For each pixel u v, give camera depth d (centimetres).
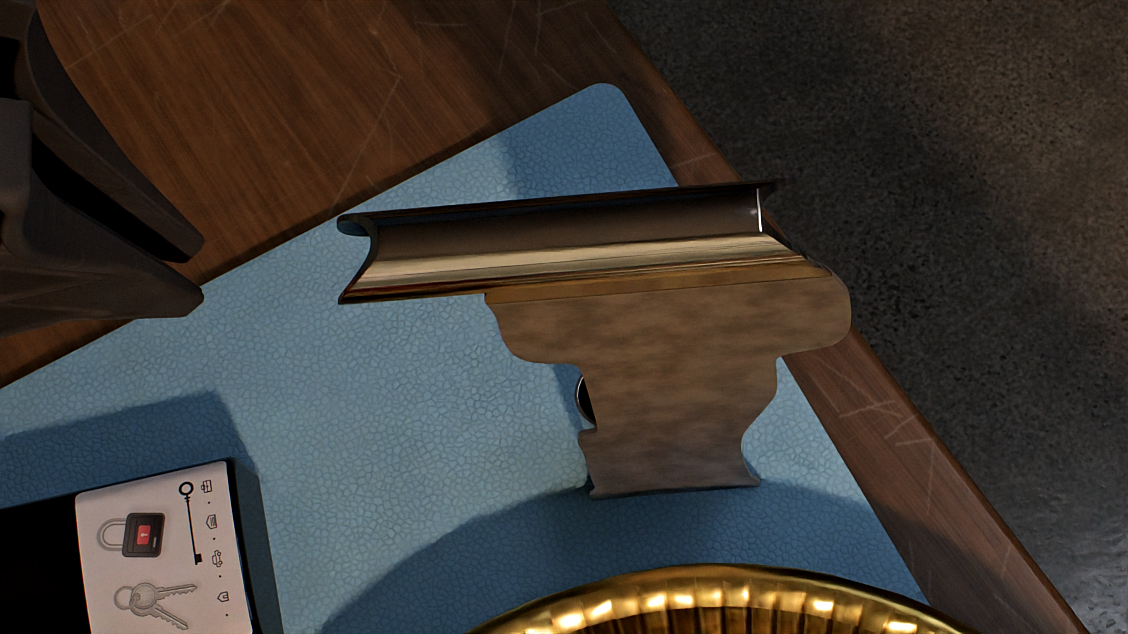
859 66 159.5
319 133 74.3
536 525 69.3
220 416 70.8
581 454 70.0
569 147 73.4
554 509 69.5
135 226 51.9
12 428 70.8
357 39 75.4
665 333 57.3
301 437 70.5
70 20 75.9
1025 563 69.0
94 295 51.3
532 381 70.8
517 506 69.5
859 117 158.2
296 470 70.1
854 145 157.5
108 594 65.8
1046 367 151.8
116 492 67.0
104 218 51.5
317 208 73.5
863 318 153.3
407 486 69.8
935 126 157.8
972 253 154.6
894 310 153.5
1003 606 68.6
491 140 73.6
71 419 70.9
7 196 41.5
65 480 70.2
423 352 71.3
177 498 66.8
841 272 154.5
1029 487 149.2
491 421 70.5
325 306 71.8
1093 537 148.0
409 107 74.5
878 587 68.4
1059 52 159.4
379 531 69.4
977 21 160.3
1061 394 151.2
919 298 153.7
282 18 75.7
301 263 72.3
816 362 71.3
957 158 157.0
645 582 65.2
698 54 160.1
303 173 73.9
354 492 69.8
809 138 157.8
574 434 70.2
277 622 67.9
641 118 74.2
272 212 73.5
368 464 70.1
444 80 74.8
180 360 71.4
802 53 159.9
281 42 75.4
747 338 58.0
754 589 65.1
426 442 70.3
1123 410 150.7
